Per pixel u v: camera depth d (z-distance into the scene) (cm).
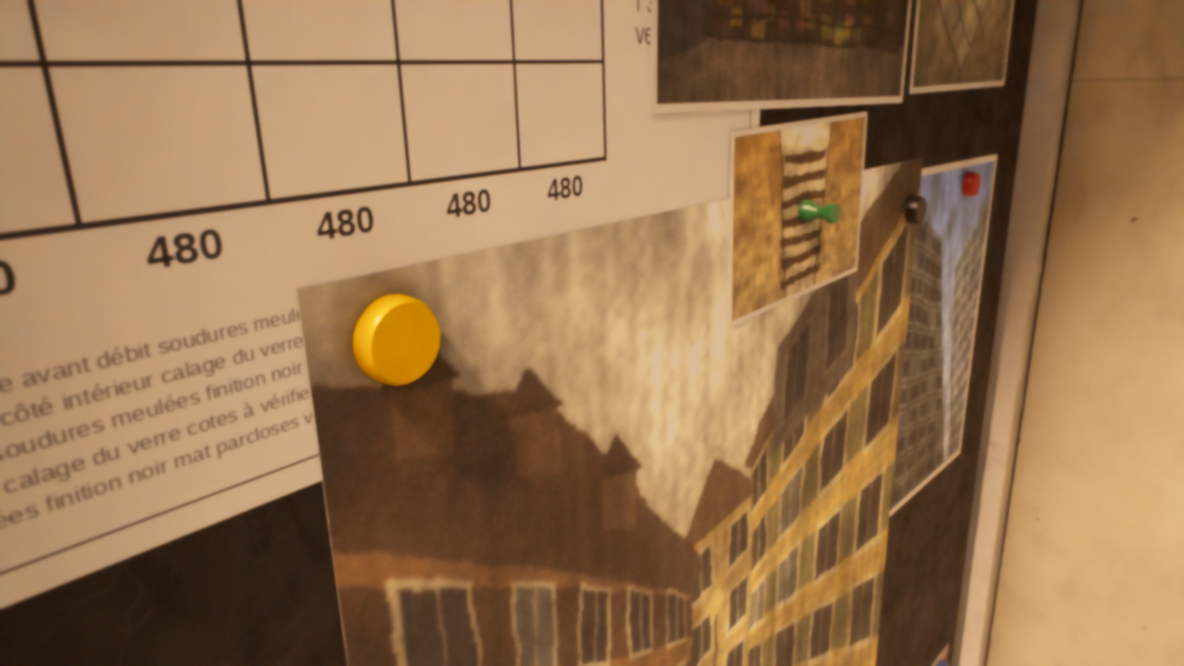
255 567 25.3
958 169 64.0
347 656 28.4
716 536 46.2
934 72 57.0
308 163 24.1
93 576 21.8
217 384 23.3
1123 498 82.9
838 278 51.6
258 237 23.4
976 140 65.9
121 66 20.0
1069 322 82.4
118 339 21.1
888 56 51.1
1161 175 74.5
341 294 25.6
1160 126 73.7
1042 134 77.5
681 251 38.6
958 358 72.7
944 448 74.6
